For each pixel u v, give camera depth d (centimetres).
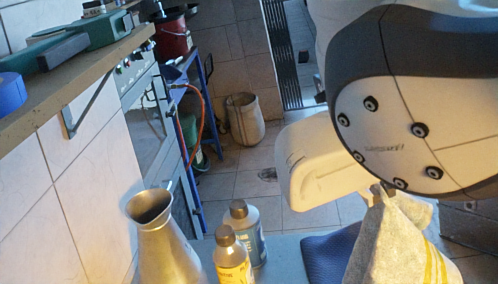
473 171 13.5
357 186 34.2
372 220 38.4
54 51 44.0
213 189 232.7
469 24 13.3
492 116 12.4
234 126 274.7
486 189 13.7
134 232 78.8
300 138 33.4
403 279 34.8
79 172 65.2
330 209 191.0
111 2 205.1
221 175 245.9
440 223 153.4
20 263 47.5
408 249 35.2
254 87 303.9
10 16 56.7
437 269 36.2
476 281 128.1
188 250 70.2
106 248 67.6
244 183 231.6
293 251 71.0
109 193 73.0
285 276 65.6
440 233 154.5
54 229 55.6
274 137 278.4
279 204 204.8
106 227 69.2
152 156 140.7
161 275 66.0
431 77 13.8
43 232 53.2
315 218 187.4
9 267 45.6
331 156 30.9
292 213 195.2
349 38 17.3
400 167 15.5
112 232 70.8
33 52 45.9
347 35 17.6
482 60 12.3
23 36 58.7
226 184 234.8
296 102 314.1
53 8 68.0
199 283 68.4
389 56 15.0
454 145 13.5
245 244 68.0
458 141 13.4
